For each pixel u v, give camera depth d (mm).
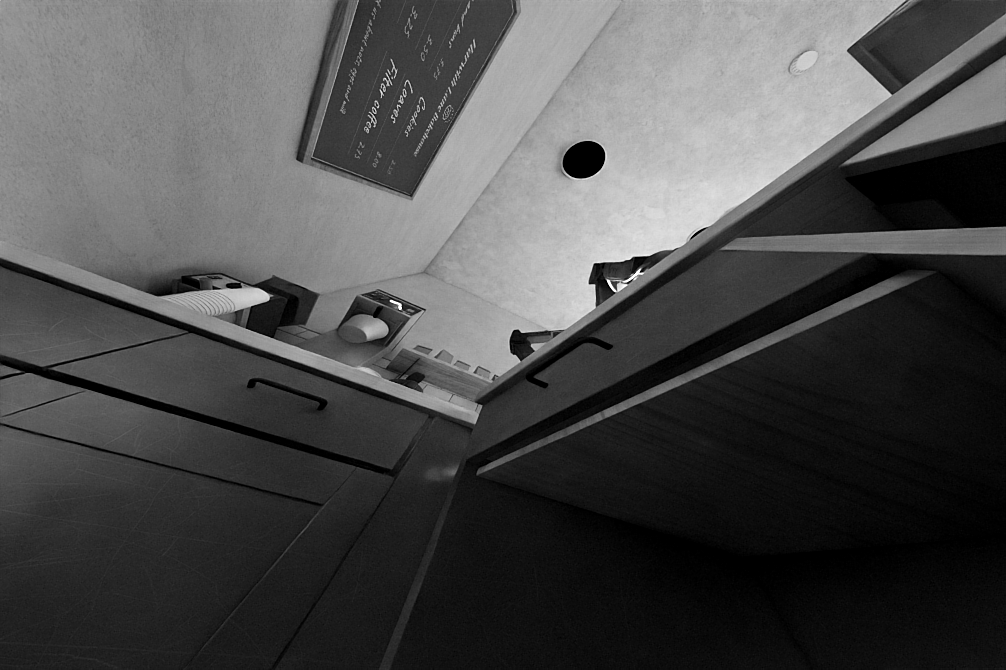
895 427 195
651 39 1641
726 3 1527
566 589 257
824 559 356
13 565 189
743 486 273
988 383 163
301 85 658
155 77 478
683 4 1545
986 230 109
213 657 192
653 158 2012
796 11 1520
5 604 176
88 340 334
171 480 262
